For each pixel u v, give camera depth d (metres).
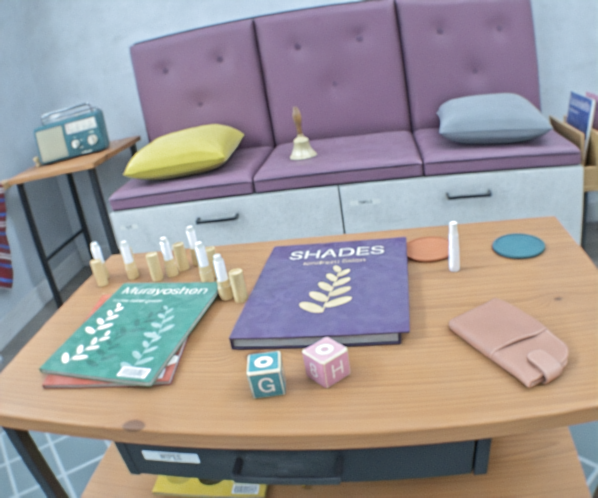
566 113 1.708
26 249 1.895
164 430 0.562
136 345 0.716
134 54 1.776
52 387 0.663
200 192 1.557
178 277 0.949
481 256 0.830
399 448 0.557
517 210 1.427
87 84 1.937
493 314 0.635
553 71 1.653
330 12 1.626
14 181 1.679
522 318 0.608
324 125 1.794
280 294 0.785
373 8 1.598
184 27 1.794
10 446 1.157
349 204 1.501
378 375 0.599
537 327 0.584
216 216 1.579
